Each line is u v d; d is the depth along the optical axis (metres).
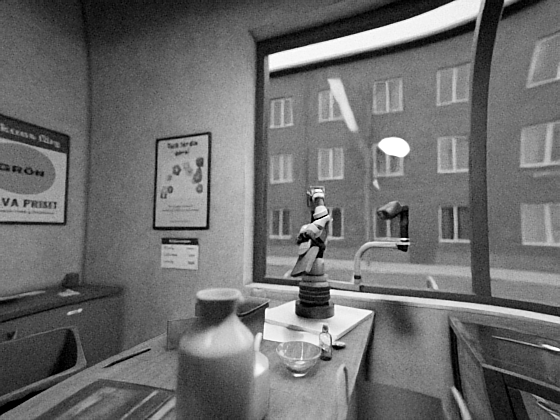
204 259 1.870
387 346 1.441
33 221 1.999
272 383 0.740
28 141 1.995
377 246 1.171
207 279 1.853
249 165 1.842
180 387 0.404
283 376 0.776
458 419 1.331
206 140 1.904
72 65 2.266
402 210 1.099
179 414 0.403
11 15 2.056
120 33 2.256
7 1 2.061
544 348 1.032
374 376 1.456
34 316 1.626
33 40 2.105
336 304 1.543
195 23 1.999
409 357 1.403
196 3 2.002
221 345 0.402
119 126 2.221
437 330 1.365
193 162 1.934
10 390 1.239
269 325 1.189
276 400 0.667
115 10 2.275
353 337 1.069
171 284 1.957
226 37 1.898
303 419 0.603
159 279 1.998
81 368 0.942
